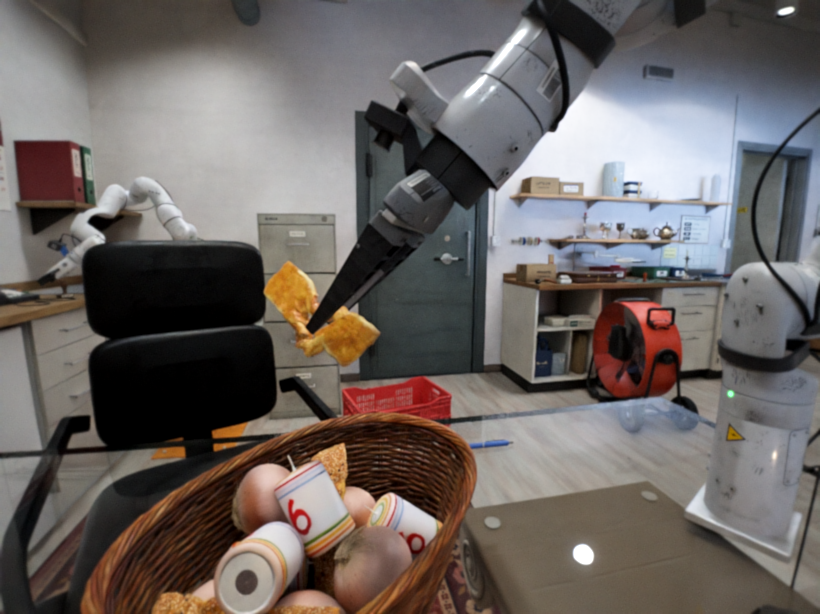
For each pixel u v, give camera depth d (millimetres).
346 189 2933
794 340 443
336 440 510
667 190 3489
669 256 3590
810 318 392
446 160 277
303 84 2759
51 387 1443
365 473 520
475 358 3363
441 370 3321
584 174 3300
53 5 2145
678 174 3487
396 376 3249
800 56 3568
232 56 2640
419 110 280
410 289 3150
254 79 2691
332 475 410
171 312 1051
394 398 2596
